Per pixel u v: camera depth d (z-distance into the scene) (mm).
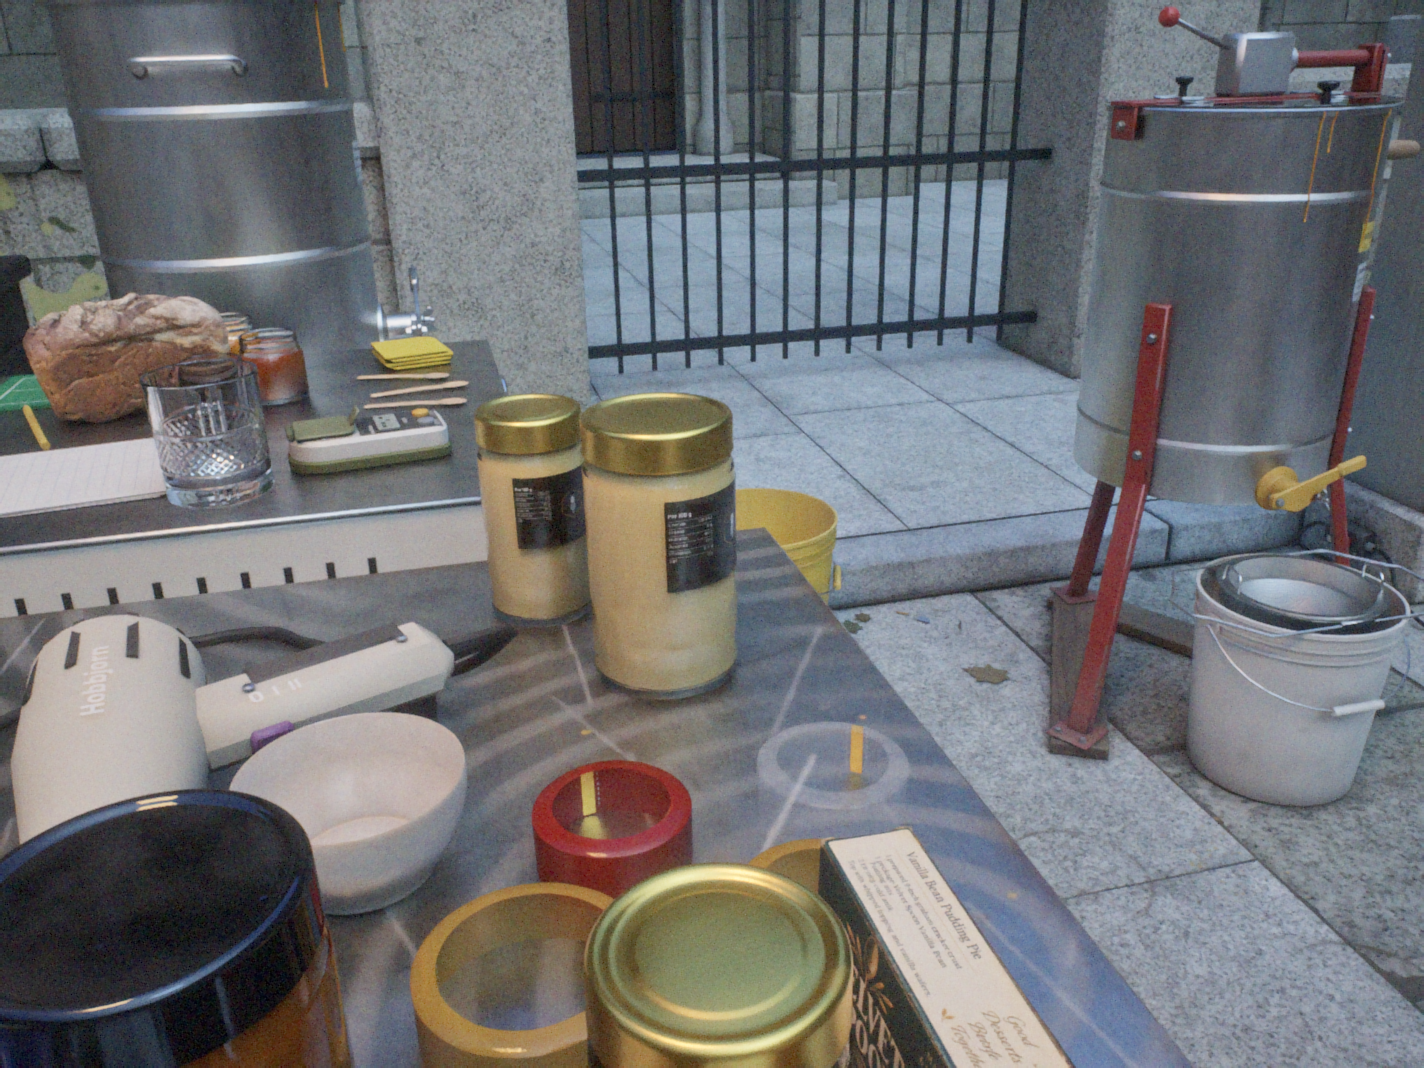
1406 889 1735
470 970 462
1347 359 1951
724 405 634
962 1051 310
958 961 341
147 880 280
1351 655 1792
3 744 623
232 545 839
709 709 640
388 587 795
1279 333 1837
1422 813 1903
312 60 1375
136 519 841
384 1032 434
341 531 855
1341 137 1731
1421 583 2555
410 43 3106
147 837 296
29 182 3079
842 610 2628
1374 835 1854
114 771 477
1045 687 2296
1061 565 2751
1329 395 1923
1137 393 1934
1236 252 1801
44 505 862
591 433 605
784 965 277
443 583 799
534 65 3200
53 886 279
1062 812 1926
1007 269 4336
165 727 509
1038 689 2290
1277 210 1766
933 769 582
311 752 542
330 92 1411
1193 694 2012
